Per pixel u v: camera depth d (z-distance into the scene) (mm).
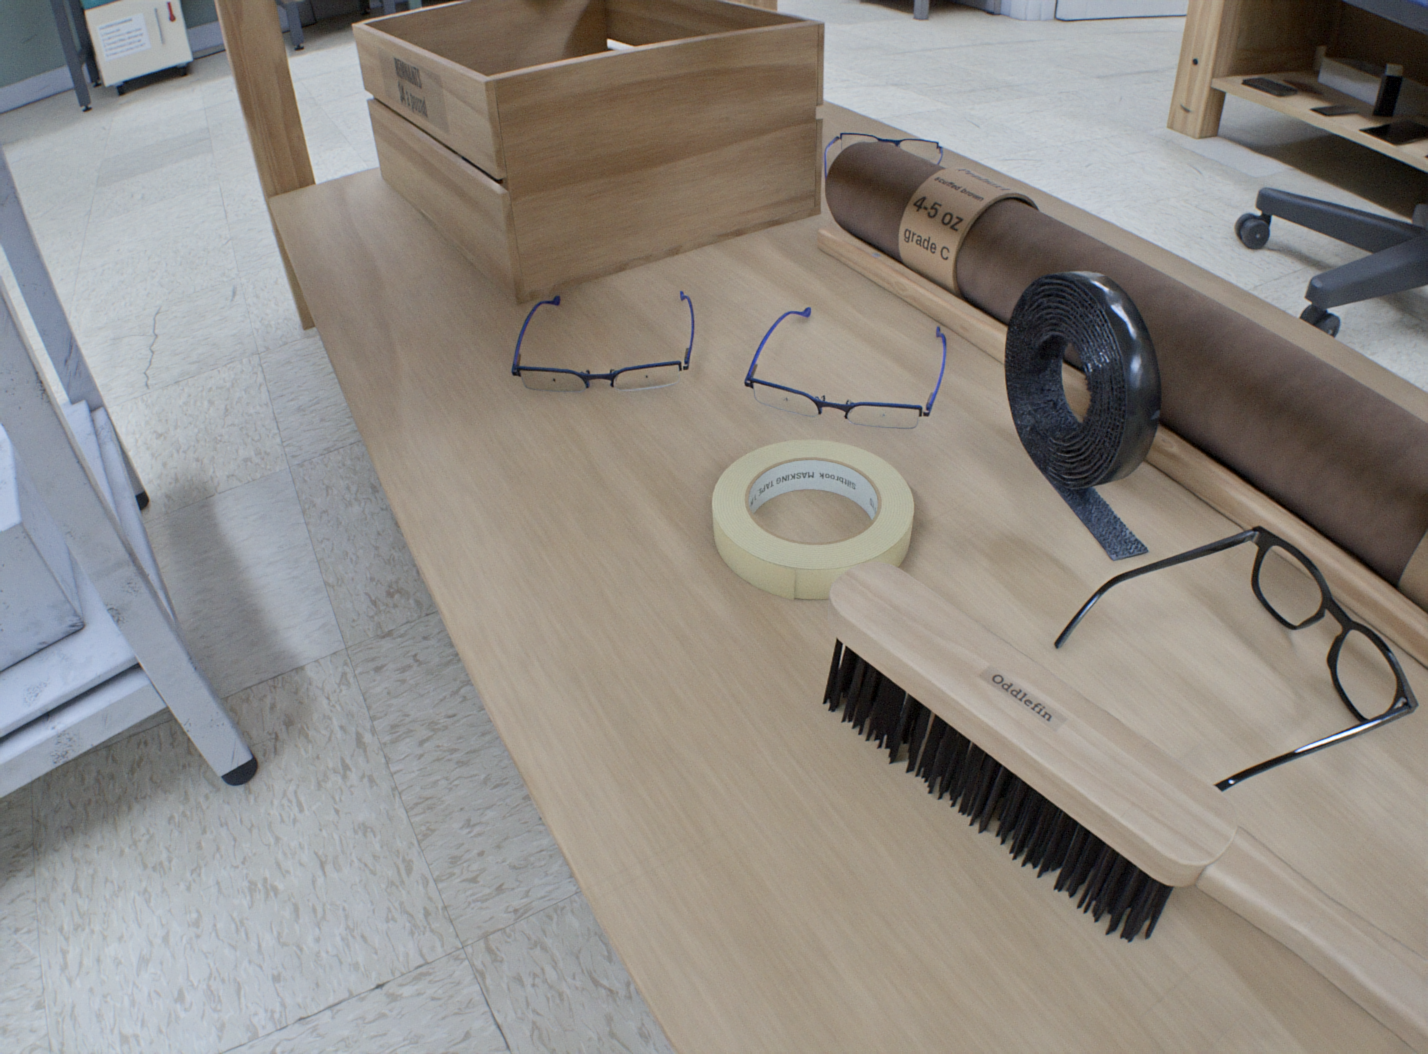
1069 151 1713
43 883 557
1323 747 377
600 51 1132
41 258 703
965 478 588
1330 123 1547
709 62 755
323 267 871
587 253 795
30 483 575
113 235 1561
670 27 996
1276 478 526
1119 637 480
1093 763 330
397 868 591
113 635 554
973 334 709
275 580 811
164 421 1028
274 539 855
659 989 342
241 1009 503
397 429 642
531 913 568
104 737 535
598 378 658
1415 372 1081
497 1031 506
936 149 1095
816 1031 328
